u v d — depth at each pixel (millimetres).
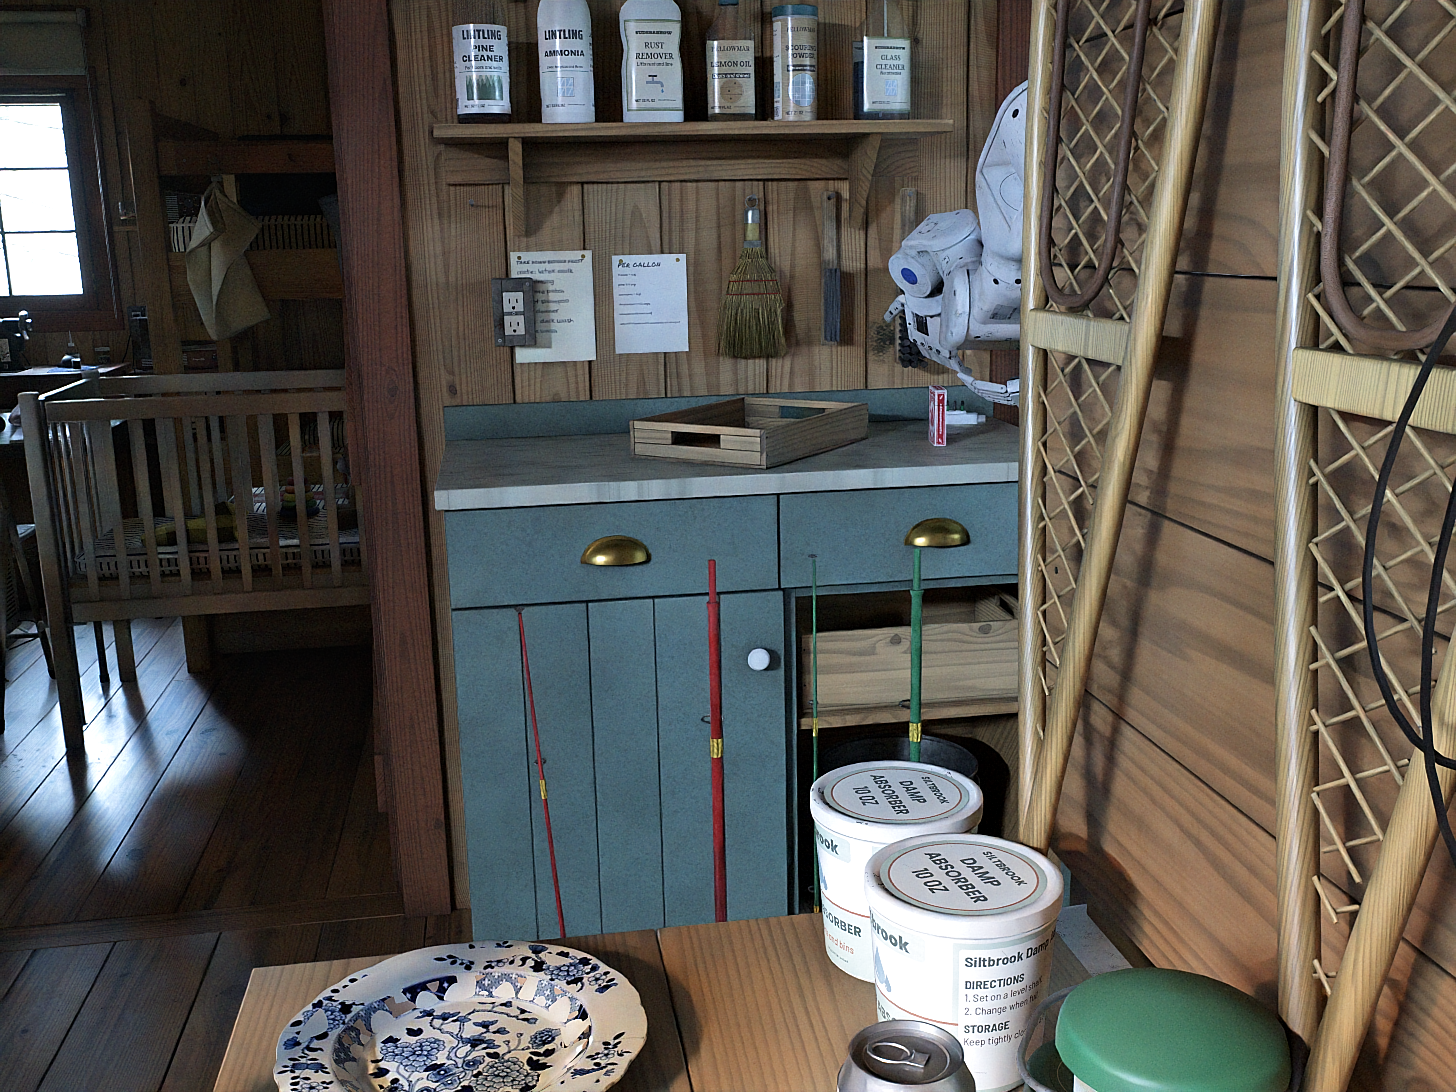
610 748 2135
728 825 2195
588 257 2446
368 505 2608
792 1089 851
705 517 2080
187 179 4364
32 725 3733
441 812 2609
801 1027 916
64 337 5793
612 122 2224
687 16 2389
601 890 2184
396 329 2406
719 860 1178
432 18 2324
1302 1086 607
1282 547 620
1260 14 702
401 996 931
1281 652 621
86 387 3812
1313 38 604
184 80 5654
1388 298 562
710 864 2204
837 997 951
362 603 3601
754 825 2202
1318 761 620
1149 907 886
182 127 4335
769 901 2235
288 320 5920
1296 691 616
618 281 2463
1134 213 852
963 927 800
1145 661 872
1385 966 567
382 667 2629
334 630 4272
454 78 2350
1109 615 921
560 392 2493
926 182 2517
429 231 2397
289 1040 869
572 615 2080
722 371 2532
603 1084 817
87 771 3404
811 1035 907
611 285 2466
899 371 2585
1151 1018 600
